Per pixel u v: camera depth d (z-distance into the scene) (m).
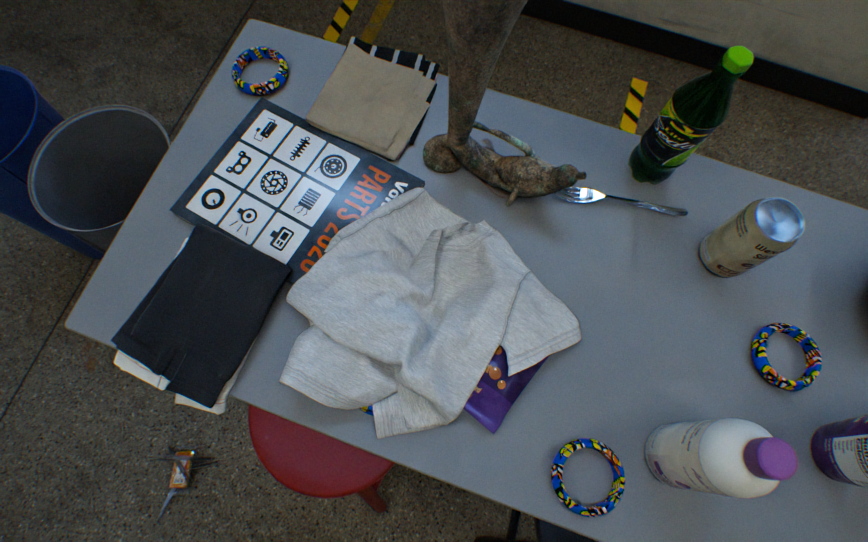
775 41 1.503
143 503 1.245
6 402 1.322
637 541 0.560
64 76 1.665
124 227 0.682
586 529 0.564
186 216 0.672
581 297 0.652
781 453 0.416
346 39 1.713
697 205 0.695
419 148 0.722
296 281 0.637
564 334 0.609
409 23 1.736
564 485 0.579
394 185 0.687
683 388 0.615
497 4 0.406
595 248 0.674
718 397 0.611
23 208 1.110
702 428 0.487
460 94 0.552
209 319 0.616
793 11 1.401
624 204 0.695
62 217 1.011
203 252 0.640
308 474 0.853
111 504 1.244
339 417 0.603
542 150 0.722
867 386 0.615
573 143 0.726
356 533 1.226
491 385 0.581
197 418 1.312
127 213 1.263
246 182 0.688
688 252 0.672
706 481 0.470
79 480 1.261
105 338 0.633
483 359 0.580
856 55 1.443
